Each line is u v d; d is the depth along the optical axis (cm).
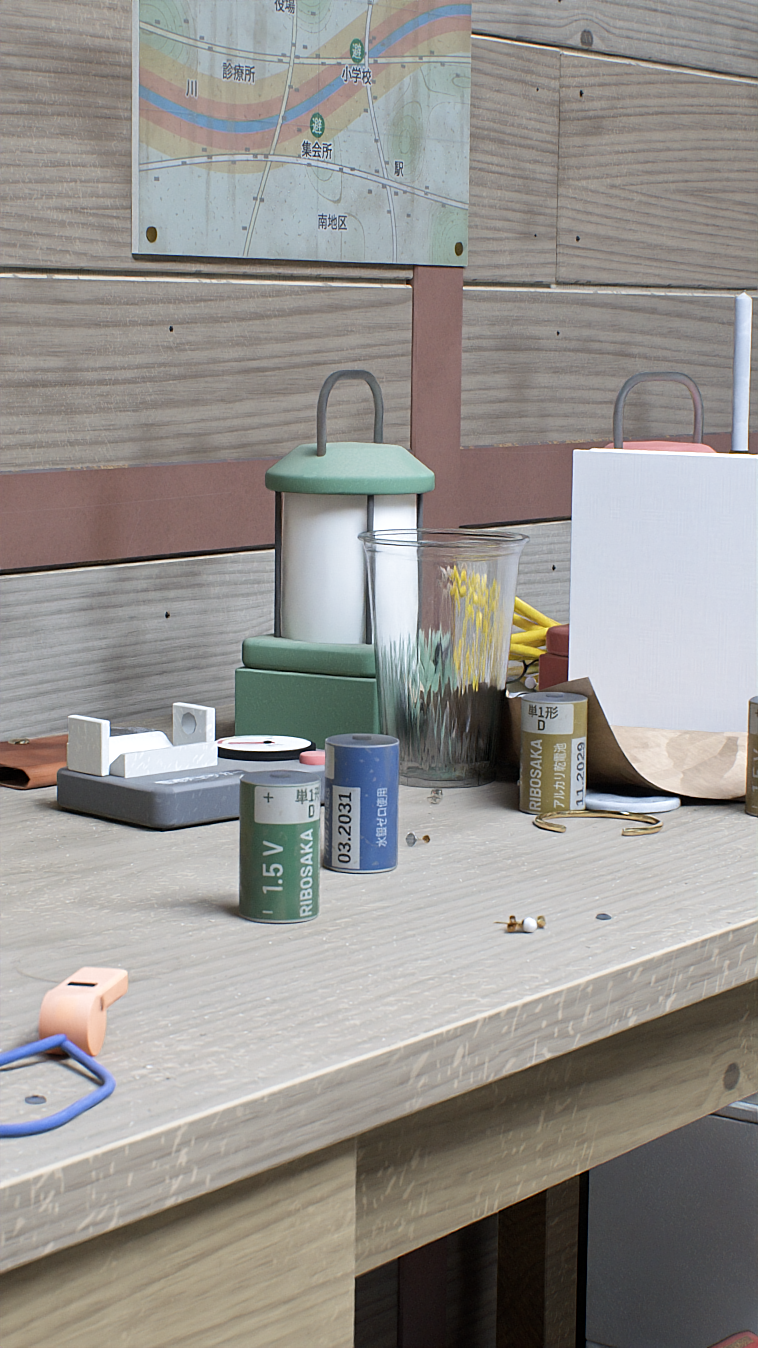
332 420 185.3
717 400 227.8
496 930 112.8
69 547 164.8
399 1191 102.0
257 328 177.9
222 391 175.6
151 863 125.7
